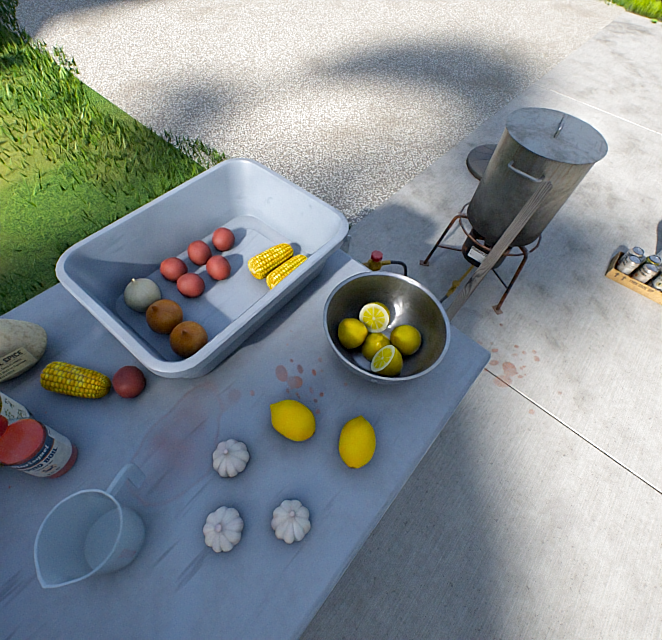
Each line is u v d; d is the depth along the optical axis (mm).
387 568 1146
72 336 693
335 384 677
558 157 1181
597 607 1129
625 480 1347
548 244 2021
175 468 579
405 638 1056
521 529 1233
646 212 2241
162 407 631
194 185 767
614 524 1262
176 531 533
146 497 554
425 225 2036
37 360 617
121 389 605
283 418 581
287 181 787
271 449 605
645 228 2156
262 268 762
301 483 580
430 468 1321
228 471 556
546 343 1657
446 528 1219
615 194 2322
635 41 3842
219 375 670
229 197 853
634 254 1848
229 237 810
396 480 592
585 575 1173
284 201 812
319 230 791
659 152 2642
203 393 649
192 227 811
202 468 582
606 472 1358
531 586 1147
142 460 582
